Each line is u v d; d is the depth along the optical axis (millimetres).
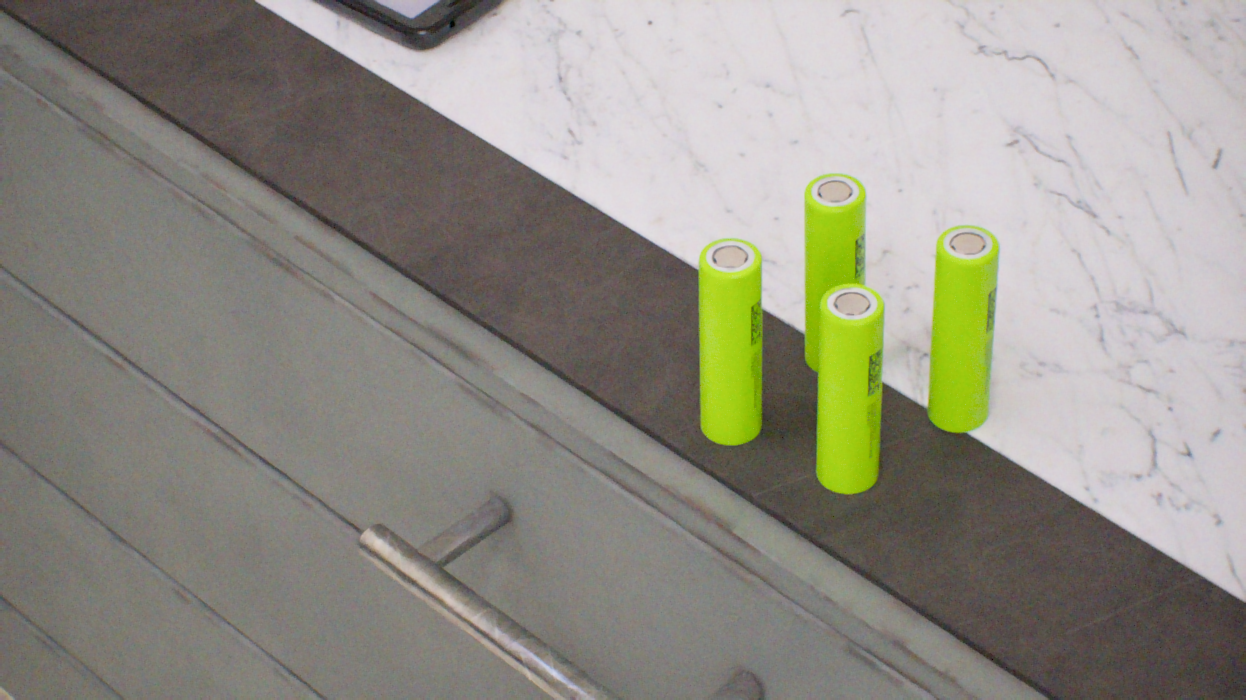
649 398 927
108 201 1083
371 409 1015
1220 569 864
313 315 1012
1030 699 836
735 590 903
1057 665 840
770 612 894
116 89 1062
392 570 961
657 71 1052
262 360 1056
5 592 1353
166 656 1252
